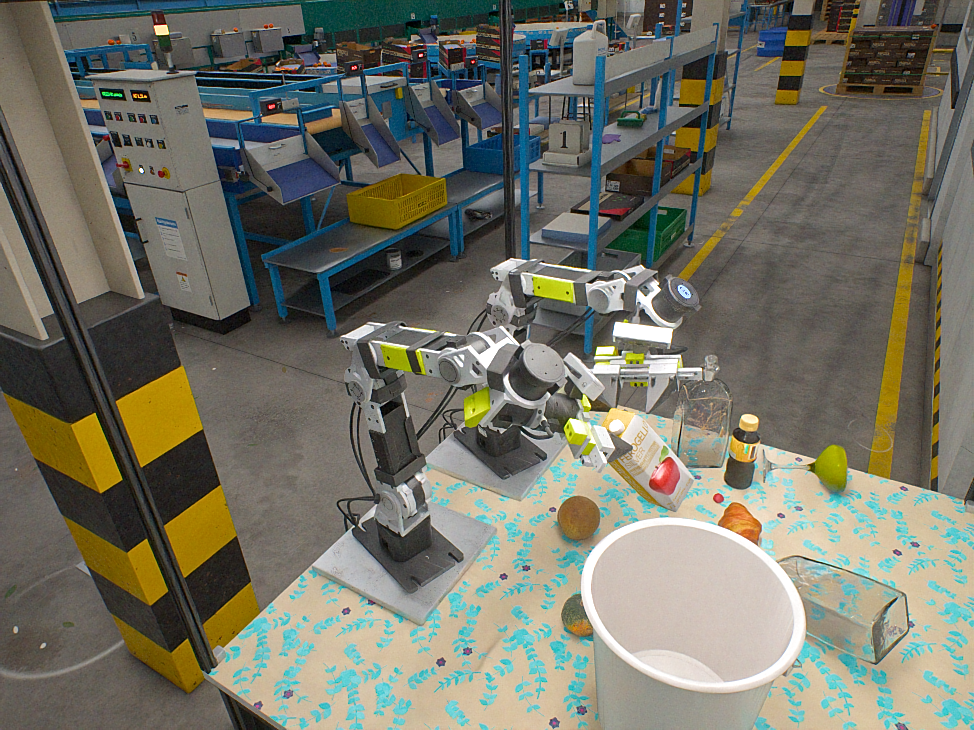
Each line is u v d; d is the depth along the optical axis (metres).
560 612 1.159
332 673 1.075
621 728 0.895
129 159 3.711
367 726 0.996
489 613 1.163
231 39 8.928
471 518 1.349
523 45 11.598
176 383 1.706
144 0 9.992
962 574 1.193
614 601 1.003
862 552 1.247
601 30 14.625
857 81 10.487
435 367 0.946
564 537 1.313
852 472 1.444
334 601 1.201
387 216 4.316
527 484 1.432
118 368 1.560
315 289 4.284
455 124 5.134
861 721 0.970
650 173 4.440
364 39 11.280
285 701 1.036
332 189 4.745
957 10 15.356
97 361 0.798
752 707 0.812
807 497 1.382
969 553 1.234
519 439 1.519
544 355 0.858
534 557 1.271
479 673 1.064
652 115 4.401
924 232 4.656
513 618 1.152
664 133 3.841
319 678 1.068
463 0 13.386
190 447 1.791
